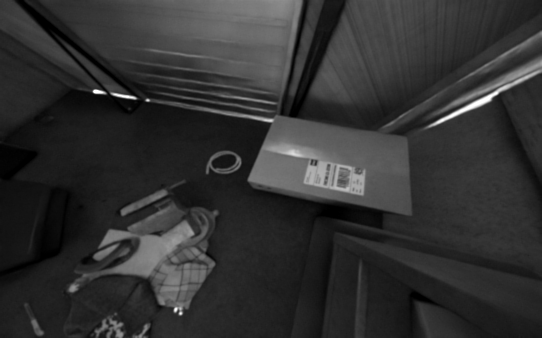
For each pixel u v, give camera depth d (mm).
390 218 521
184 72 553
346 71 450
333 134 422
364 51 387
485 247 292
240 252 508
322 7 291
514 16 276
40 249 457
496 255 276
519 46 317
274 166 380
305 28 366
